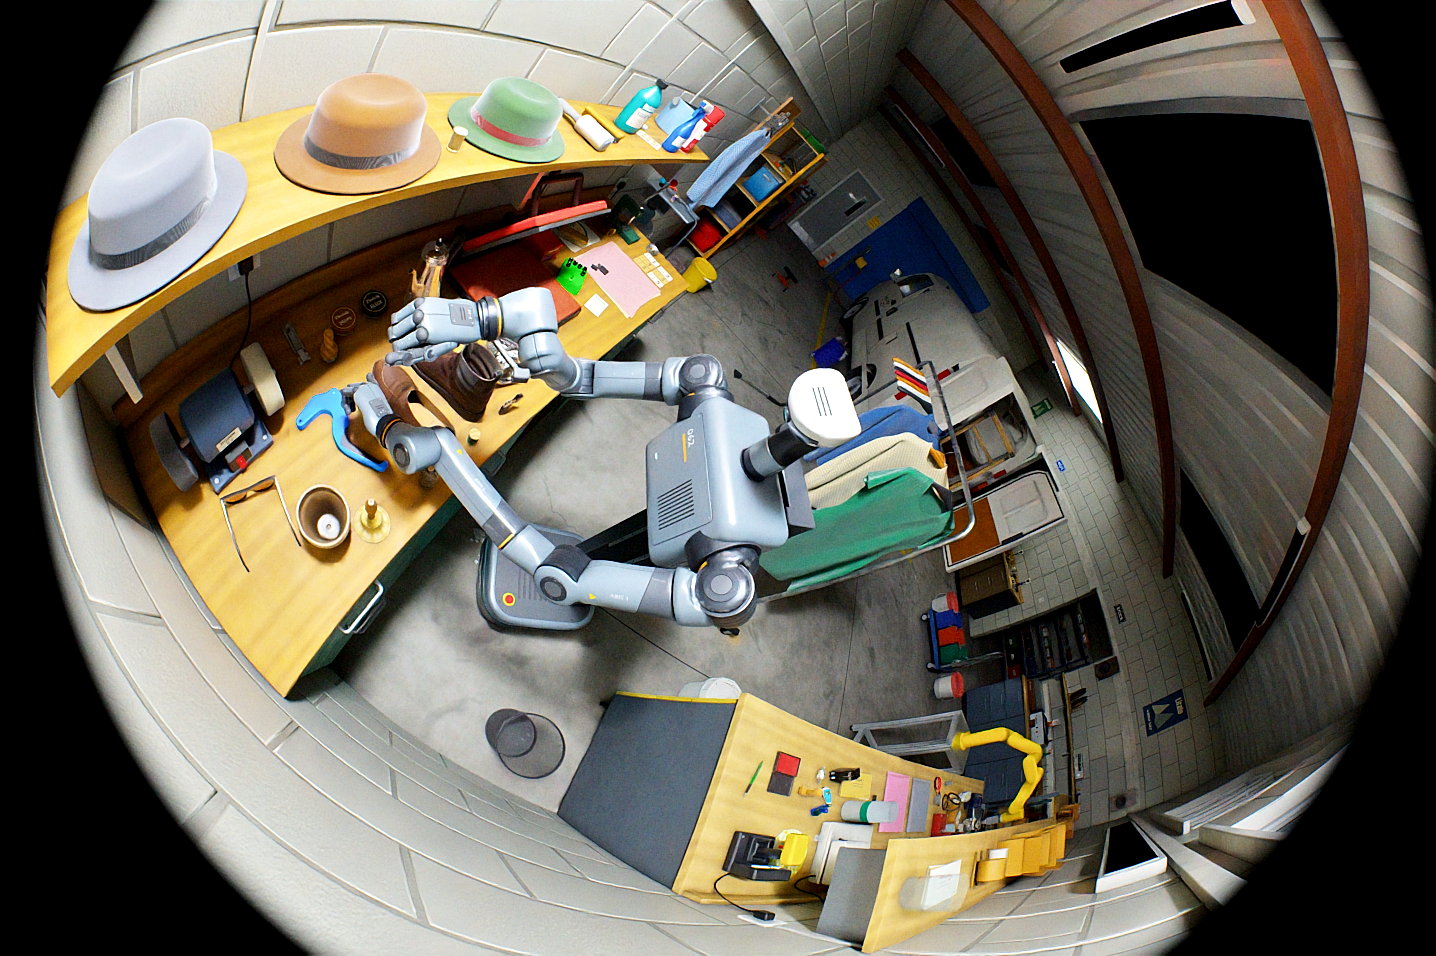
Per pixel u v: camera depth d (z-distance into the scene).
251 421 0.359
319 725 0.296
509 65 0.625
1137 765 1.518
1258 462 0.938
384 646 0.905
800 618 2.624
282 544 0.385
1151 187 1.157
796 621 2.579
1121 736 1.994
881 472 1.552
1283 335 0.557
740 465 0.697
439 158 0.477
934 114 4.026
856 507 1.604
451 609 1.192
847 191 7.749
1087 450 5.531
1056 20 0.933
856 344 5.642
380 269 0.786
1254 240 0.570
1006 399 4.390
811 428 0.552
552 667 1.360
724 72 1.451
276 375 0.481
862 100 4.522
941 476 1.709
